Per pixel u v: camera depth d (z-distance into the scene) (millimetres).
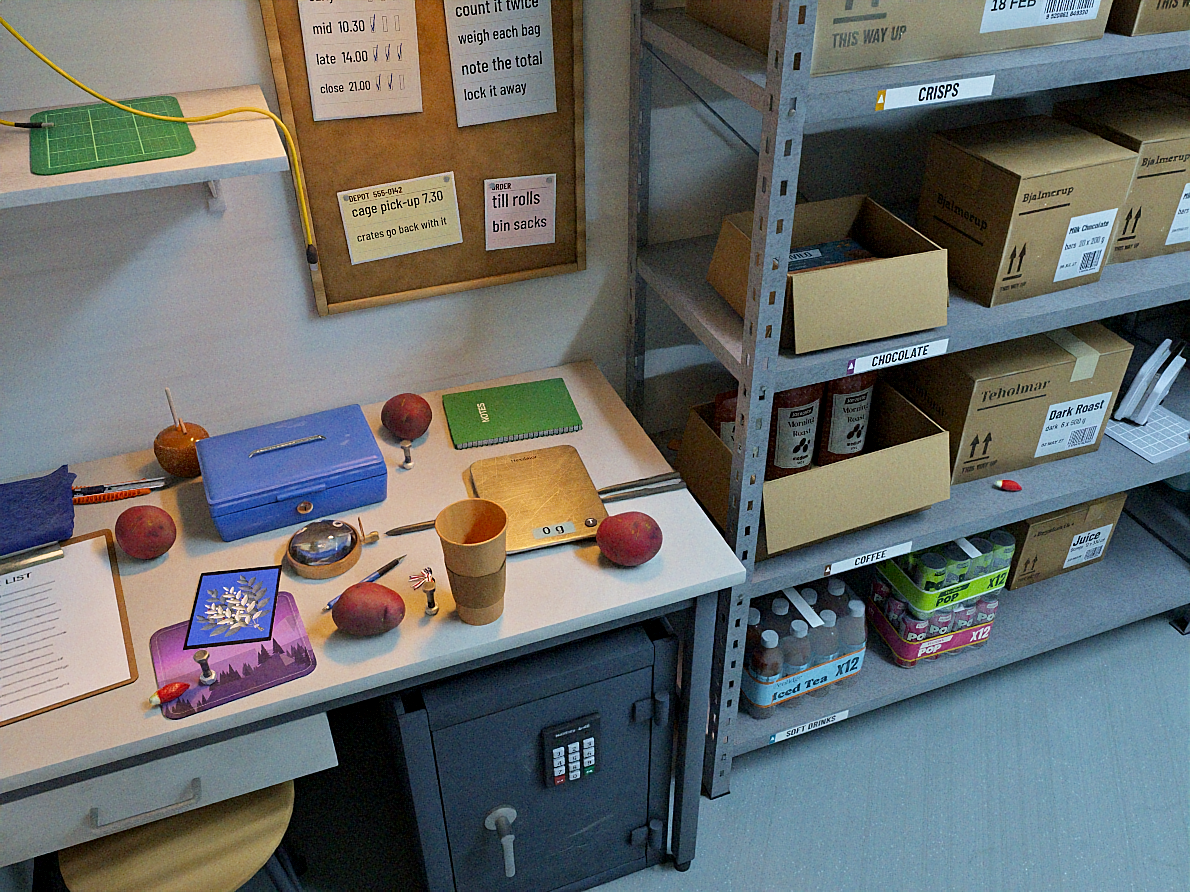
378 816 1931
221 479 1432
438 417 1700
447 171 1560
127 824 1233
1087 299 1580
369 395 1741
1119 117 1632
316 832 1904
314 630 1310
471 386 1777
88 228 1430
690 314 1559
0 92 1302
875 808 1939
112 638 1294
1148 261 1686
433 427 1677
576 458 1575
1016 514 1807
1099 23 1360
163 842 1378
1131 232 1647
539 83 1534
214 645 1284
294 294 1593
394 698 1423
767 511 1604
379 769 2016
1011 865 1842
